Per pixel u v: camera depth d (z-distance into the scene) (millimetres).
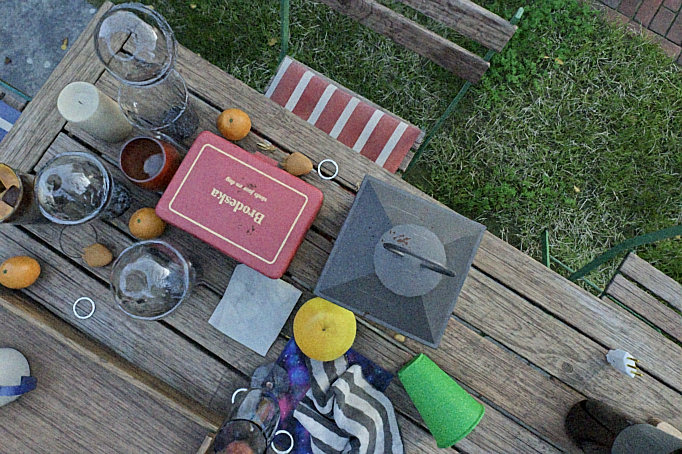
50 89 682
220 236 572
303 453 611
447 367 628
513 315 637
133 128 674
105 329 635
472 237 435
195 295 641
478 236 442
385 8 721
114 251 650
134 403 615
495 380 625
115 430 610
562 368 627
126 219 656
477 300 640
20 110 970
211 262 647
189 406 597
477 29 656
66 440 608
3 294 617
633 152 1411
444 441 552
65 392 617
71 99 584
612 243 1383
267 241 571
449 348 631
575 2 1461
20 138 672
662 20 1482
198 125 674
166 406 614
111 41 692
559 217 1381
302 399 613
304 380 623
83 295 642
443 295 423
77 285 643
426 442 615
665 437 475
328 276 434
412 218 424
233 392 624
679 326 905
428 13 677
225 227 574
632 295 913
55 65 1466
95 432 610
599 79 1457
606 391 623
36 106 679
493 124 1432
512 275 644
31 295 642
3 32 1482
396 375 626
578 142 1415
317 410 610
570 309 638
